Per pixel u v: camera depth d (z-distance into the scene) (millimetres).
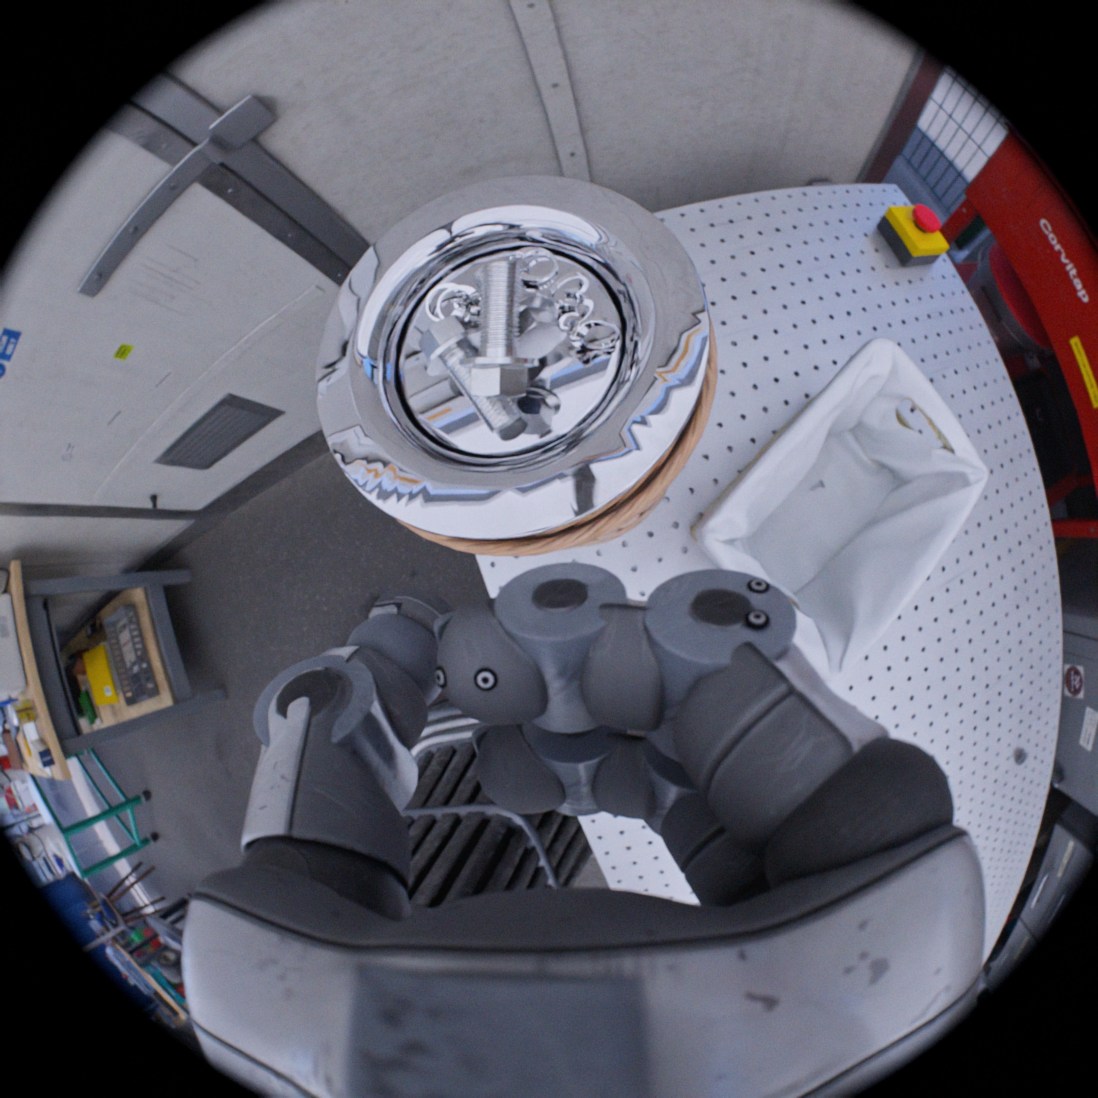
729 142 519
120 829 1763
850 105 374
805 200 408
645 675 64
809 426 292
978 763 382
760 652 56
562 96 382
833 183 616
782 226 416
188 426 767
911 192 940
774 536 421
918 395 282
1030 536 368
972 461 268
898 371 284
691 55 317
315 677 79
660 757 79
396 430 206
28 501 519
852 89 328
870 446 379
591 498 186
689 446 209
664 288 180
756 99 404
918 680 404
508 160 497
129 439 660
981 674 386
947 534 274
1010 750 369
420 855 580
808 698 52
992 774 375
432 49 256
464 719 1042
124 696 1156
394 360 221
